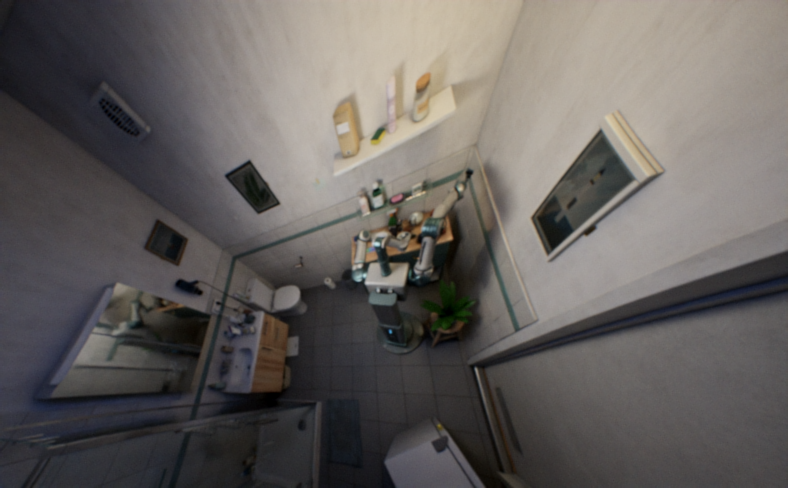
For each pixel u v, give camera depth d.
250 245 2.210
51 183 1.304
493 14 0.929
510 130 0.958
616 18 0.593
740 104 0.422
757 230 0.391
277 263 2.518
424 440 1.220
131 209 1.595
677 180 0.475
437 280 2.255
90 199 1.420
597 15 0.635
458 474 1.063
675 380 0.601
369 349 2.348
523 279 0.929
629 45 0.561
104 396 1.353
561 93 0.715
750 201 0.410
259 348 2.078
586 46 0.653
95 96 1.167
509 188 0.976
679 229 0.473
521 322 0.966
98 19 0.997
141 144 1.374
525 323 0.937
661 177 0.494
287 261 2.471
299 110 1.155
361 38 0.954
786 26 0.400
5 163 1.205
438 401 1.888
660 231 0.496
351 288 2.709
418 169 1.424
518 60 0.919
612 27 0.598
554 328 0.760
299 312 2.899
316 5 0.897
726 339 0.522
